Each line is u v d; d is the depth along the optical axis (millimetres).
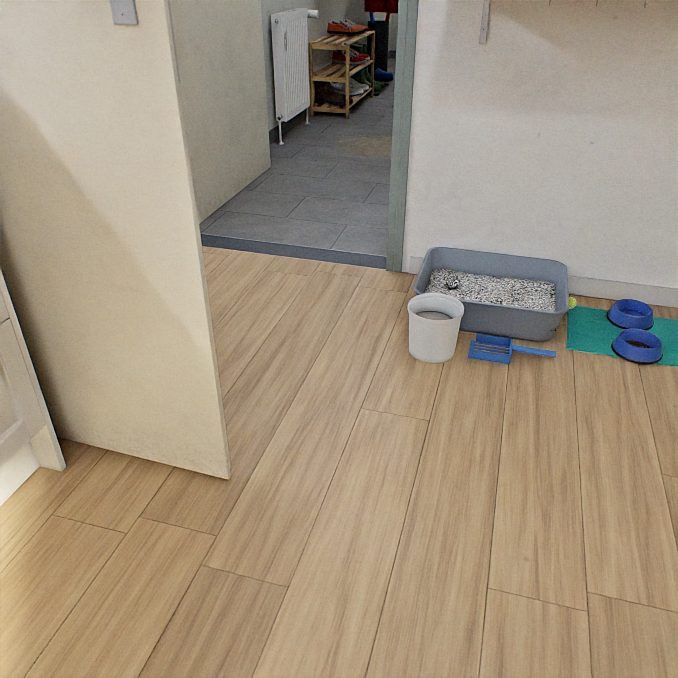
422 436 1604
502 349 1945
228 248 2583
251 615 1175
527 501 1419
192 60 2519
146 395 1394
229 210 2949
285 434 1608
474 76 1971
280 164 3563
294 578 1244
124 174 1099
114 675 1078
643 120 1906
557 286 2175
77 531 1341
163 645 1124
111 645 1124
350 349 1946
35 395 1358
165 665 1093
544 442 1587
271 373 1836
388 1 5195
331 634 1144
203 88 2639
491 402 1724
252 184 3266
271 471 1496
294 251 2561
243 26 2912
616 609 1190
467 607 1192
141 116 1028
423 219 2272
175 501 1414
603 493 1441
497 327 1989
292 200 3067
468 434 1612
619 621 1169
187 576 1247
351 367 1863
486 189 2150
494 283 2225
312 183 3285
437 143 2113
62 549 1301
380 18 6193
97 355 1374
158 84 989
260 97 3223
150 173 1081
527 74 1926
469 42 1923
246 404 1712
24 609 1184
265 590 1221
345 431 1619
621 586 1233
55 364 1435
